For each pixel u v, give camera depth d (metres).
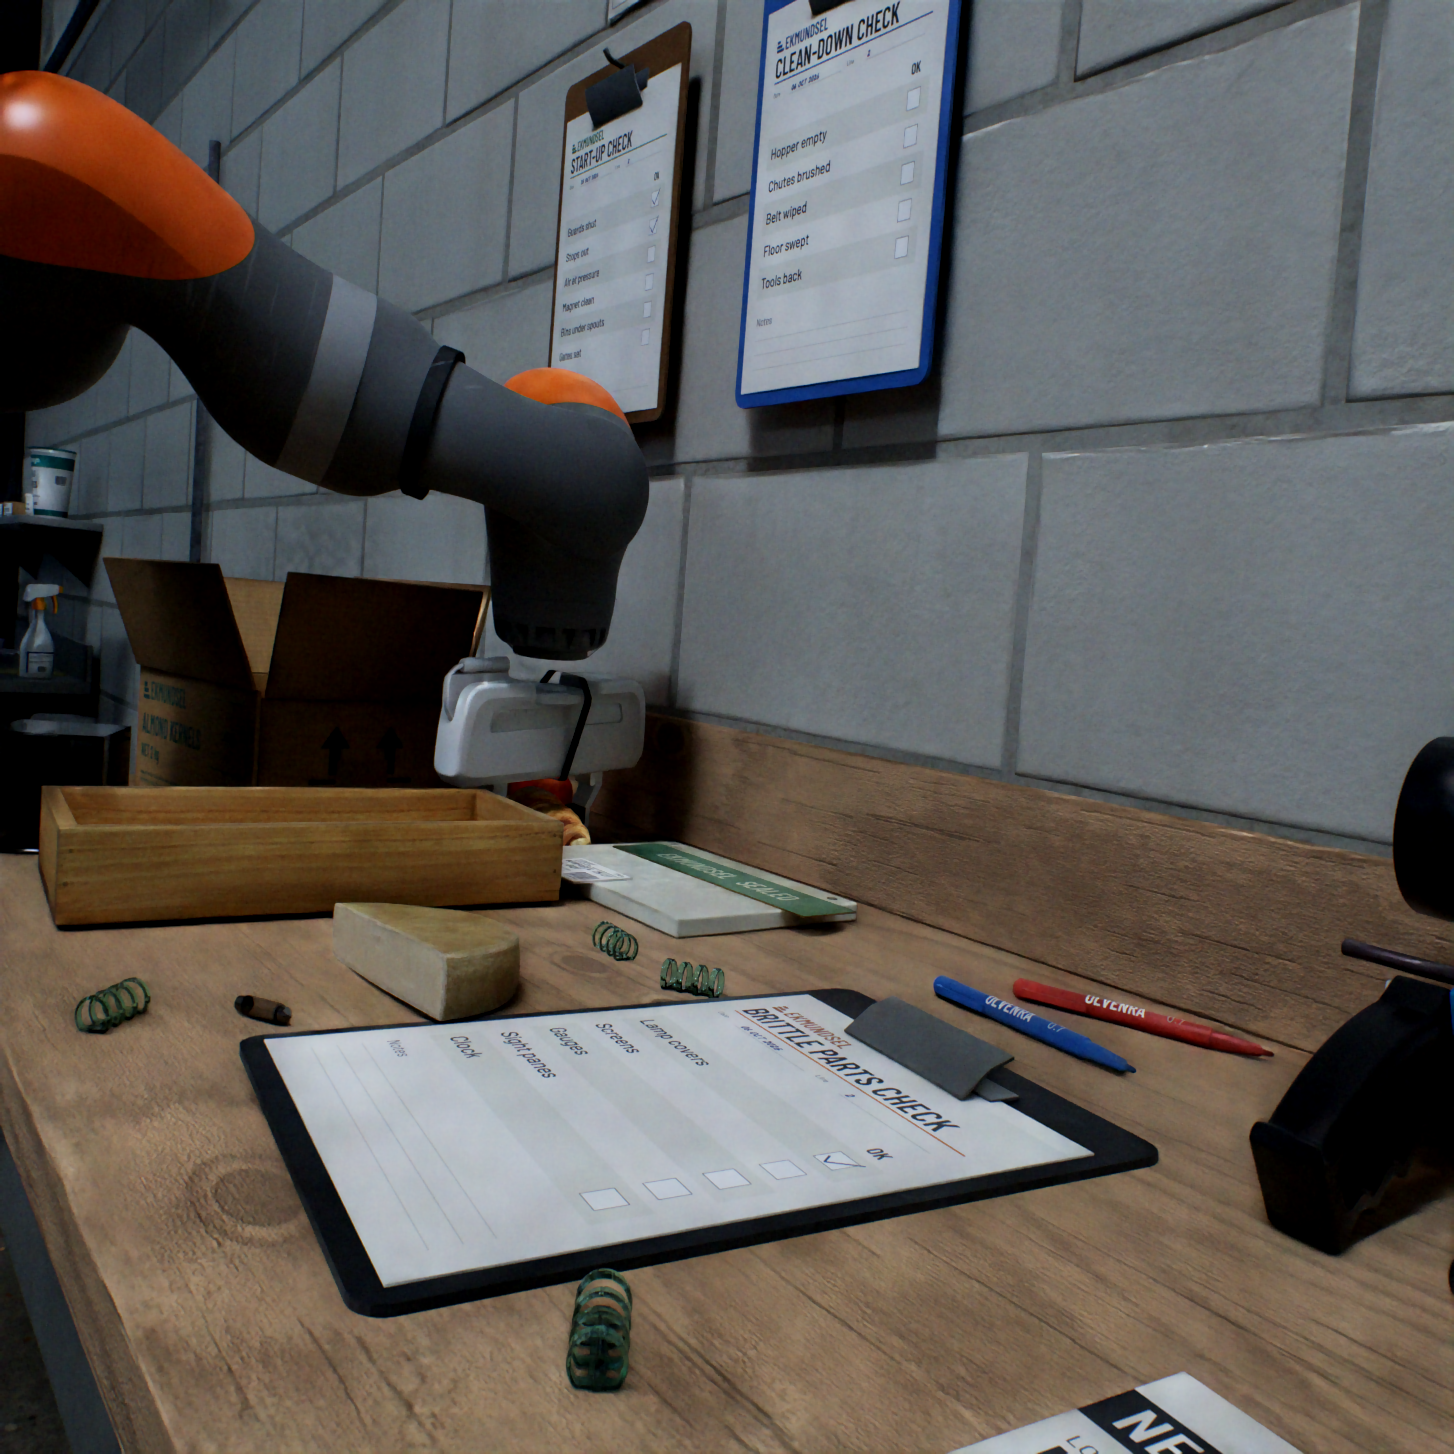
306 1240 0.383
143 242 0.786
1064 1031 0.633
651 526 1.214
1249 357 0.723
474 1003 0.589
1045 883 0.808
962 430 0.897
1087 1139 0.510
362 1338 0.335
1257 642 0.714
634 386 1.195
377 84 1.821
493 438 0.902
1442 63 0.641
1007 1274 0.401
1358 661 0.668
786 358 1.014
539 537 0.948
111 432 3.247
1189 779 0.746
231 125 2.429
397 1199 0.405
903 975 0.751
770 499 1.070
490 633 1.484
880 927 0.871
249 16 2.343
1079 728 0.810
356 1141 0.445
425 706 1.083
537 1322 0.350
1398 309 0.656
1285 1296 0.404
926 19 0.898
